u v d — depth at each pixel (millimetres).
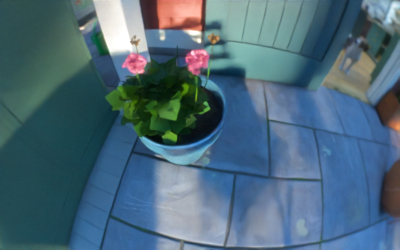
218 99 519
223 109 462
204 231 475
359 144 649
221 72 926
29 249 170
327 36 582
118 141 687
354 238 329
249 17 627
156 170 614
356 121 757
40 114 313
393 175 371
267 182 578
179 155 417
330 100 867
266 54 772
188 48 1034
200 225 489
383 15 1057
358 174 535
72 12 323
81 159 523
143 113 338
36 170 296
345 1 373
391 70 543
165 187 573
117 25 434
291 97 864
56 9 259
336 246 343
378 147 612
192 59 247
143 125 346
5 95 180
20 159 237
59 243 323
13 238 128
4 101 179
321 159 619
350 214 418
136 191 558
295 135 706
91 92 542
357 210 417
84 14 1850
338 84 984
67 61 382
